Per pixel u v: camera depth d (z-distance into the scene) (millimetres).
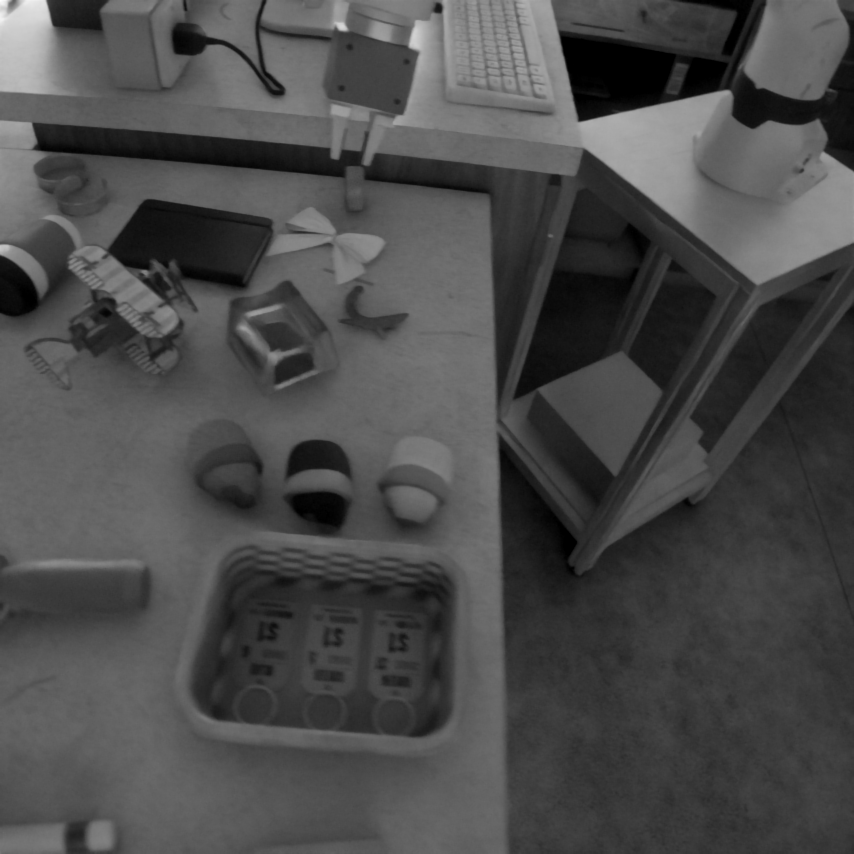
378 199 805
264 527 527
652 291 1487
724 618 1443
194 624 420
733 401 1843
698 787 1225
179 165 811
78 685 440
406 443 543
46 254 625
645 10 1441
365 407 610
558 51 960
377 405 612
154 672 451
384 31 597
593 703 1306
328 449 530
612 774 1227
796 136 889
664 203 910
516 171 822
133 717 432
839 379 1945
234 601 479
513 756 1232
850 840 1184
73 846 371
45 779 403
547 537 1524
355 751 418
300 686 450
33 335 623
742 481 1676
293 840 399
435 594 492
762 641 1418
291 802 412
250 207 772
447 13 957
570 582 1461
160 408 586
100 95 766
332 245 744
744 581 1503
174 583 491
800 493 1672
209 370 618
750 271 837
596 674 1342
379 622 482
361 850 392
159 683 447
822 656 1408
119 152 819
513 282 958
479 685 469
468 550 533
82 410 576
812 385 1916
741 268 838
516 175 827
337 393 616
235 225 726
